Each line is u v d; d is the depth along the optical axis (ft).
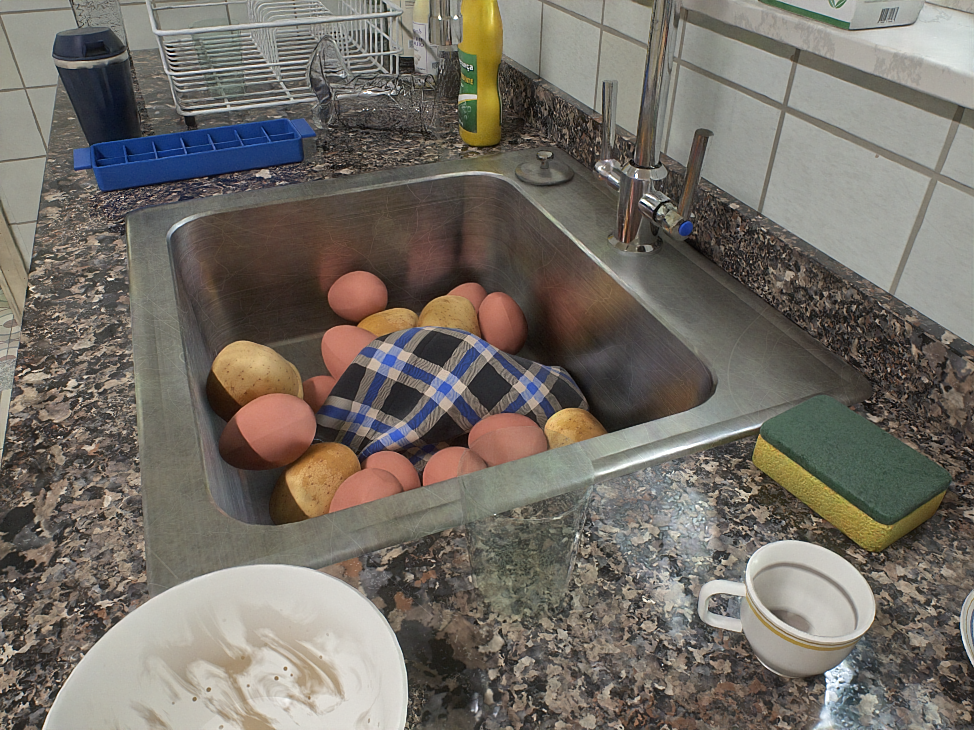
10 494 1.551
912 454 1.502
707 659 1.256
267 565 1.152
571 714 1.180
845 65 1.750
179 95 3.668
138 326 2.026
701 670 1.240
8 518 1.499
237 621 1.165
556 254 2.586
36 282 2.236
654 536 1.467
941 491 1.444
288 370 2.086
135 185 2.772
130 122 3.014
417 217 2.916
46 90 5.429
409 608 1.334
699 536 1.467
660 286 2.213
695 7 2.171
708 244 2.346
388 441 2.260
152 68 4.039
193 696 1.132
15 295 6.114
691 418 1.737
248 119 3.393
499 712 1.182
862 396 1.801
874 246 1.841
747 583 1.180
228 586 1.148
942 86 1.532
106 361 1.921
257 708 1.158
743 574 1.395
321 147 3.120
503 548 1.442
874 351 1.835
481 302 2.908
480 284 3.140
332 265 2.882
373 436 2.365
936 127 1.621
